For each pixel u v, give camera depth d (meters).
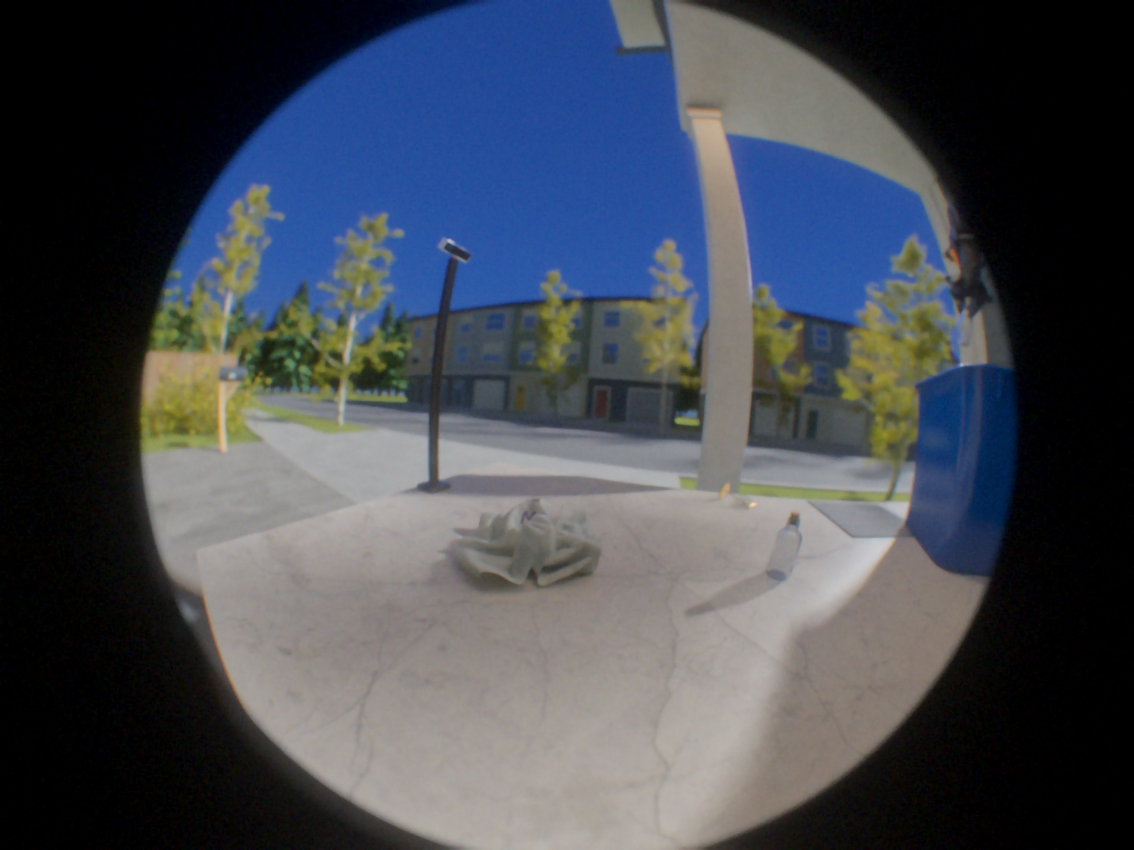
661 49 1.167
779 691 0.129
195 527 0.592
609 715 0.136
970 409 0.158
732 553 0.394
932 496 0.263
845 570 0.284
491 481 0.721
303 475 2.077
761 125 0.721
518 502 0.590
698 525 0.515
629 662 0.193
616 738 0.115
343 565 0.253
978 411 0.140
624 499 0.666
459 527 0.434
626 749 0.105
